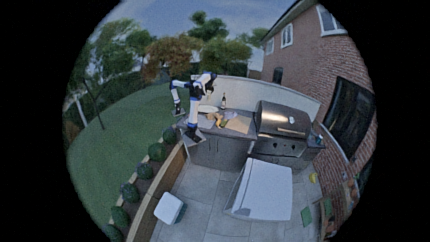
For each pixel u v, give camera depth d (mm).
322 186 768
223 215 854
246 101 1339
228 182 1305
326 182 706
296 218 555
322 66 951
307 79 1761
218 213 879
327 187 611
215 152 1168
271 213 340
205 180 1316
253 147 988
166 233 468
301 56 1740
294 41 1784
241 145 1004
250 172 642
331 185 527
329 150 922
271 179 559
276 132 865
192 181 1276
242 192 497
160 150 1067
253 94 1252
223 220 789
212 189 1195
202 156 1289
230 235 585
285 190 459
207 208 934
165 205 657
